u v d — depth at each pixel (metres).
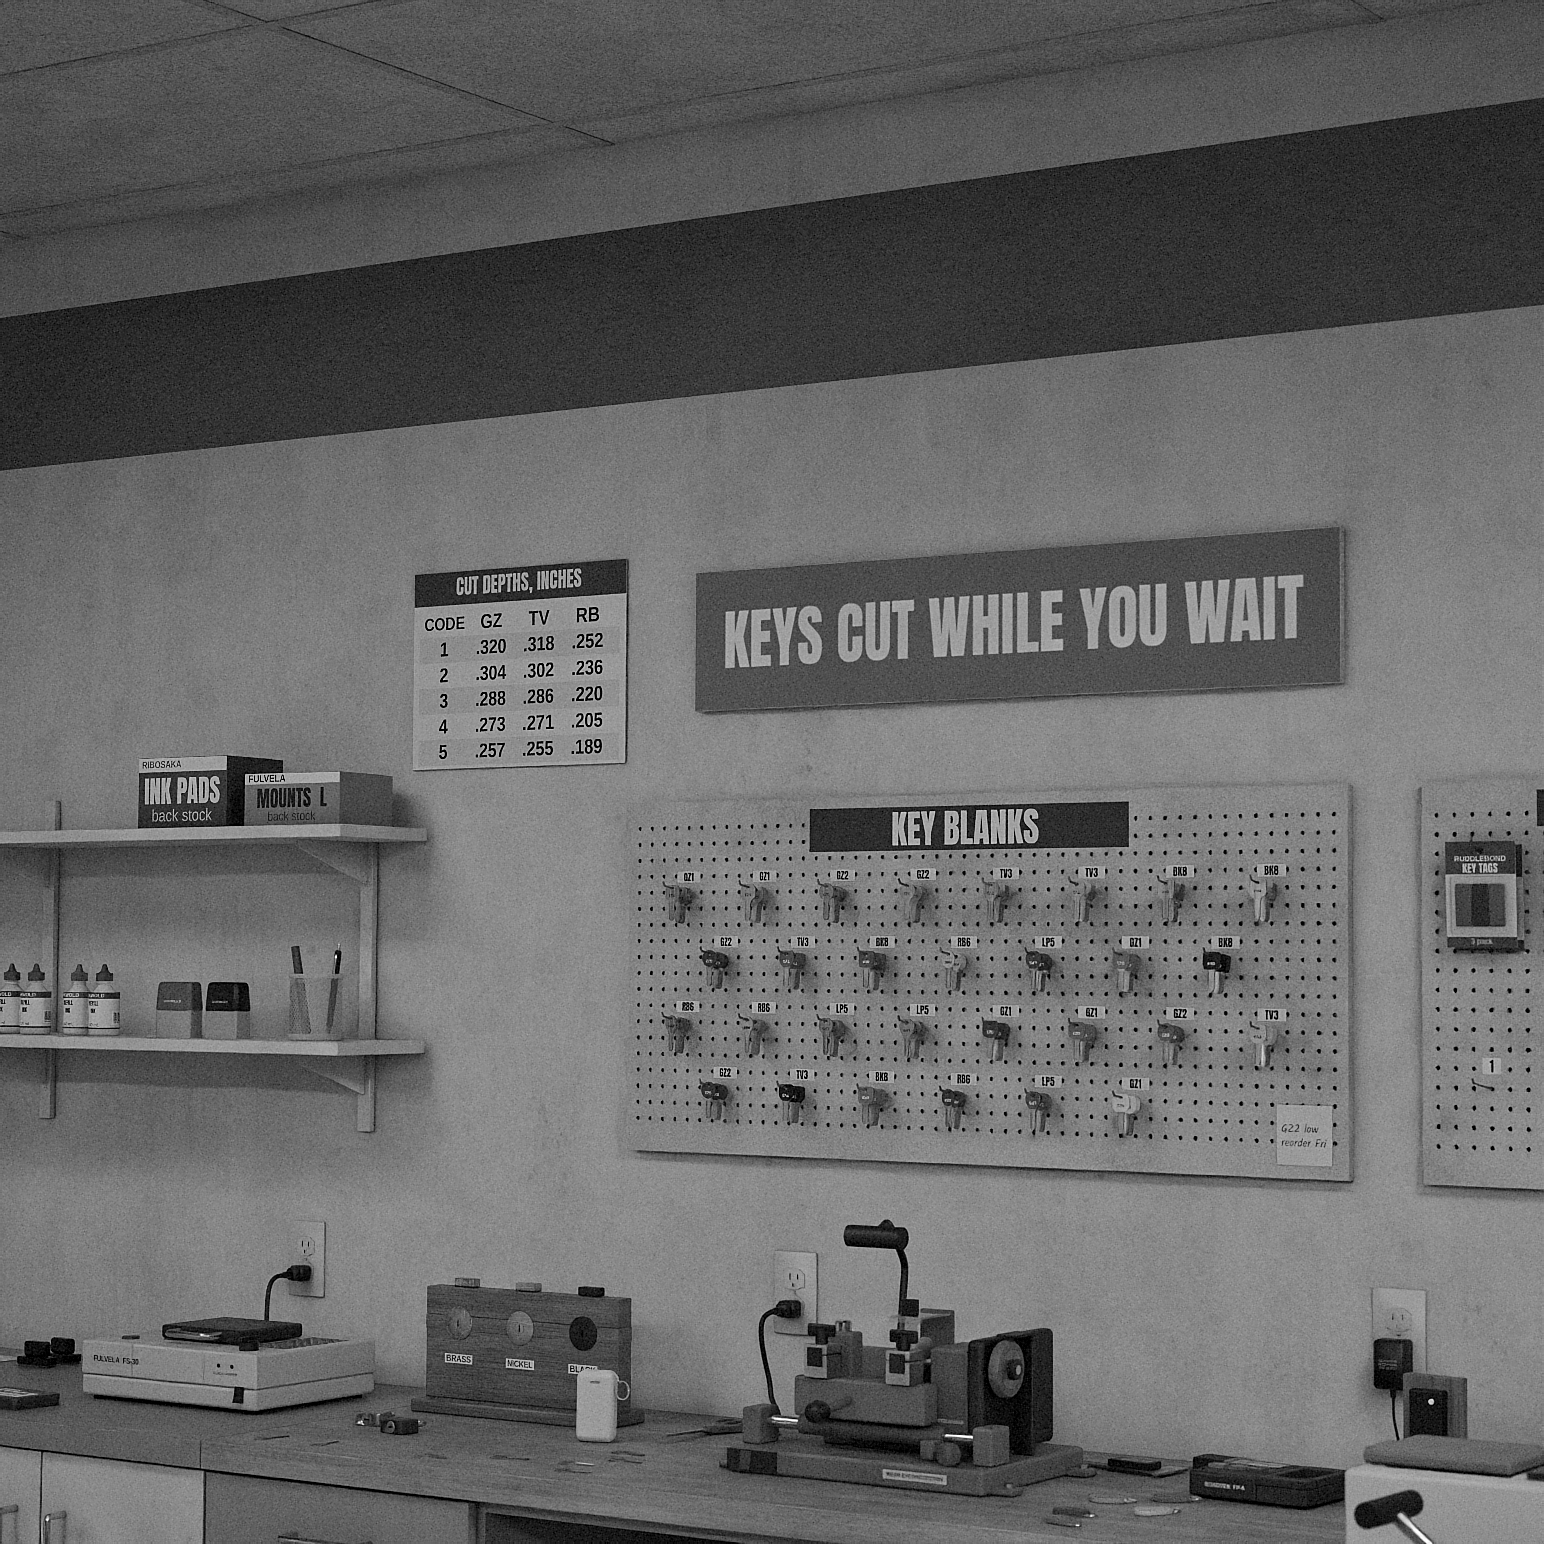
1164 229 4.462
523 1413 4.670
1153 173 4.475
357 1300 5.133
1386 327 4.280
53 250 5.611
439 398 5.134
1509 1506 3.044
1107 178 4.513
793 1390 4.691
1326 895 4.265
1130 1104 4.378
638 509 4.916
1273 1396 4.291
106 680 5.493
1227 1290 4.334
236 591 5.345
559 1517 4.183
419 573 5.139
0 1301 5.554
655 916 4.839
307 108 4.780
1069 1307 4.459
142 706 5.445
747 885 4.703
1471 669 4.194
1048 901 4.486
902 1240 4.218
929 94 4.676
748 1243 4.745
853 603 4.685
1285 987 4.290
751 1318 4.736
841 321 4.737
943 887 4.577
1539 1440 4.095
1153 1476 4.209
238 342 5.369
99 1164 5.446
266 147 5.011
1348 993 4.243
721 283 4.854
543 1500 4.161
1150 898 4.402
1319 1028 4.261
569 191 5.017
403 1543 4.291
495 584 5.050
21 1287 5.529
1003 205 4.600
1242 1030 4.341
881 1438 4.158
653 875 4.868
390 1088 5.119
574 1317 4.672
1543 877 4.109
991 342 4.600
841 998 4.658
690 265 4.886
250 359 5.353
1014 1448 4.168
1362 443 4.290
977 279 4.617
